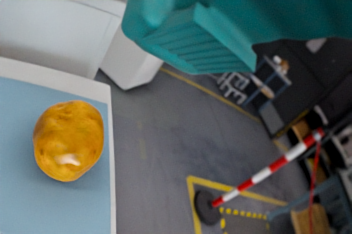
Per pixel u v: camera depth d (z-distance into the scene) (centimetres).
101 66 176.6
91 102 32.5
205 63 8.1
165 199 129.0
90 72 43.8
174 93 200.8
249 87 294.2
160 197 128.6
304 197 123.8
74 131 19.5
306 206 203.6
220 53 6.5
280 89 221.3
